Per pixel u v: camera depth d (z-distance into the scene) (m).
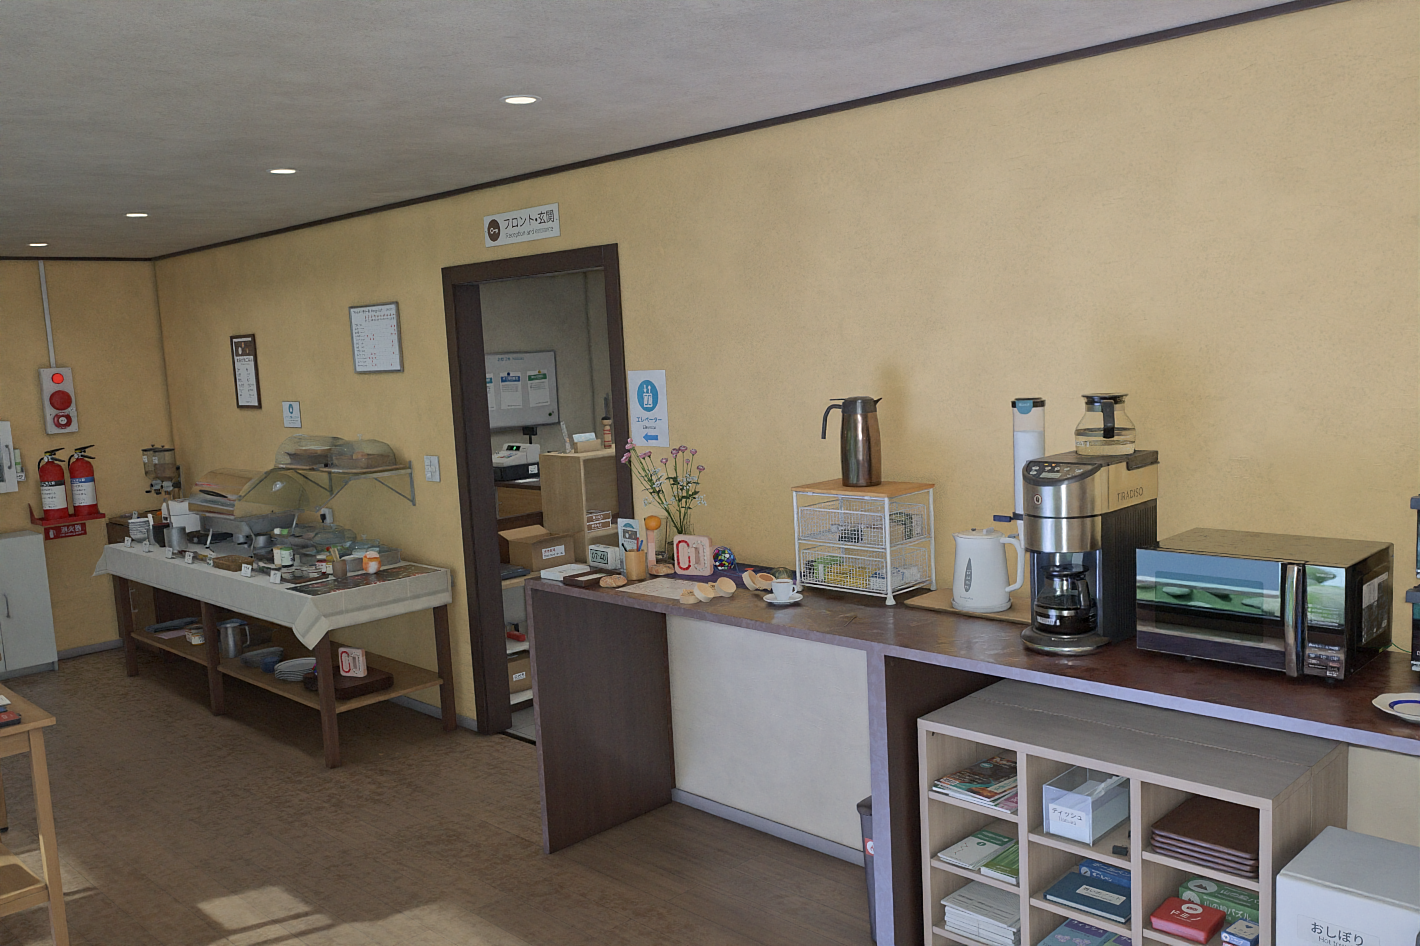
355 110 3.401
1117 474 2.863
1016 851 3.114
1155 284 3.053
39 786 3.464
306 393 6.442
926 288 3.547
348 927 3.761
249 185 4.748
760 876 3.967
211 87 3.026
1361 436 2.754
